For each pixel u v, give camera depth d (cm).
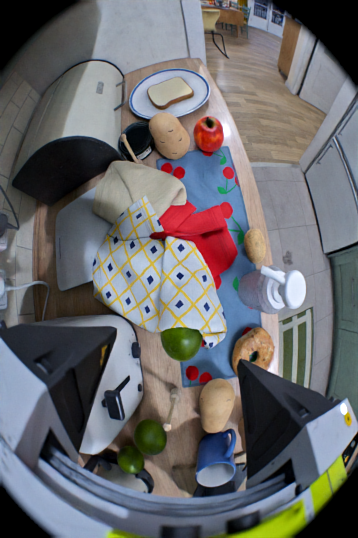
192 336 25.7
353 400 40.8
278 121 115.5
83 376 5.0
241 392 8.0
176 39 27.7
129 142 33.5
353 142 26.7
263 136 118.4
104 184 32.7
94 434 15.6
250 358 30.5
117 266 32.7
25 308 33.4
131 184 31.9
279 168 115.4
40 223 40.9
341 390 64.5
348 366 62.2
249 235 27.7
